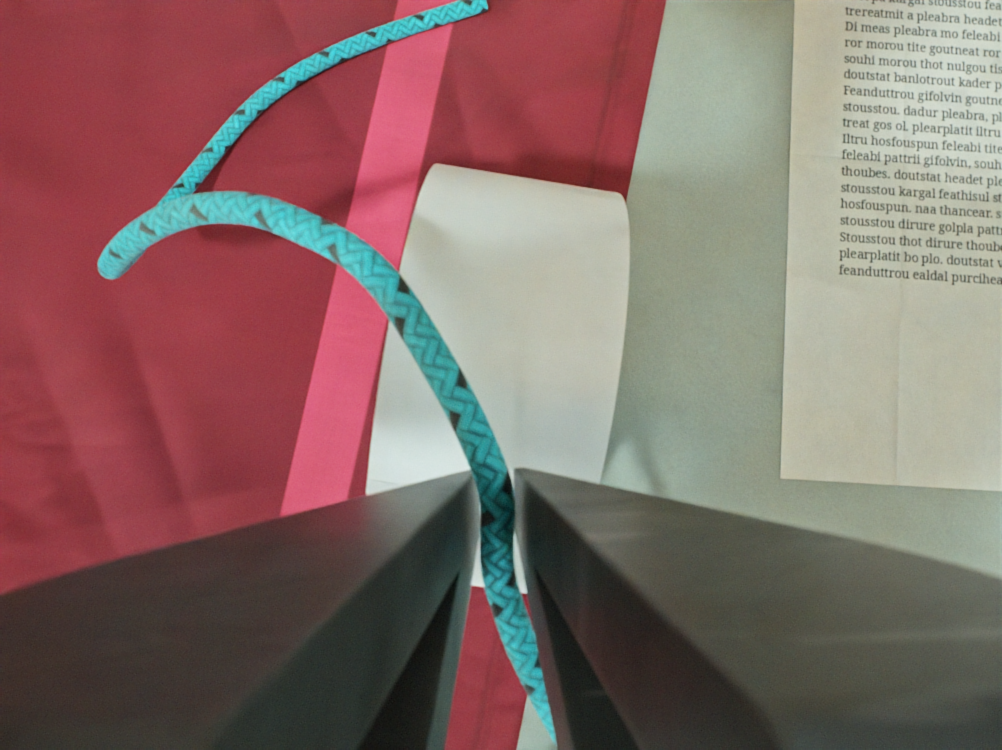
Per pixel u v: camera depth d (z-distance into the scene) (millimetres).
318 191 186
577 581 55
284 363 183
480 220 111
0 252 183
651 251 188
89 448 180
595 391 103
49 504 179
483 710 178
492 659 179
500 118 189
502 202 115
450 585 78
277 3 189
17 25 187
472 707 178
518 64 190
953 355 188
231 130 182
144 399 181
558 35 191
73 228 184
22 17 187
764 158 191
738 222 190
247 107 182
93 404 181
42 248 183
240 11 189
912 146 192
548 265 107
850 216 190
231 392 182
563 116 189
